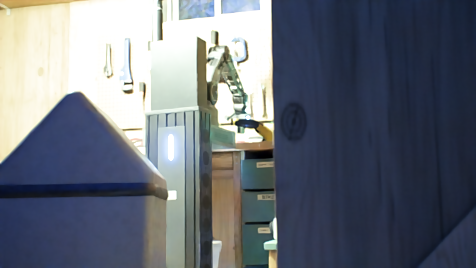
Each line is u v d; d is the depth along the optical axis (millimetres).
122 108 3597
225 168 2798
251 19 3486
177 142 2325
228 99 3435
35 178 1314
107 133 1334
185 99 2357
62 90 3744
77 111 1340
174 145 2329
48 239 1294
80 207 1307
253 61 3431
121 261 1291
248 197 2725
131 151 1337
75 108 1341
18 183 1311
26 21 3891
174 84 2388
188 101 2350
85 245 1295
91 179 1317
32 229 1297
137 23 3688
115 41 3676
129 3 3722
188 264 2236
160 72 2424
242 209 2724
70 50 3779
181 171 2300
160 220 1477
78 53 3761
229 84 3054
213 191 3407
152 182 1334
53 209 1305
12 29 3909
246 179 2740
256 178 2729
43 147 1325
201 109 2323
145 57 3608
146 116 2405
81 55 3754
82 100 1347
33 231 1296
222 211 3376
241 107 3095
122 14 3723
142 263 1292
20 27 3896
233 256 3322
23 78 3834
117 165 1323
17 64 3861
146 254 1298
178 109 2344
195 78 2350
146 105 3560
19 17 3909
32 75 3821
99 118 1343
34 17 3880
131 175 1321
